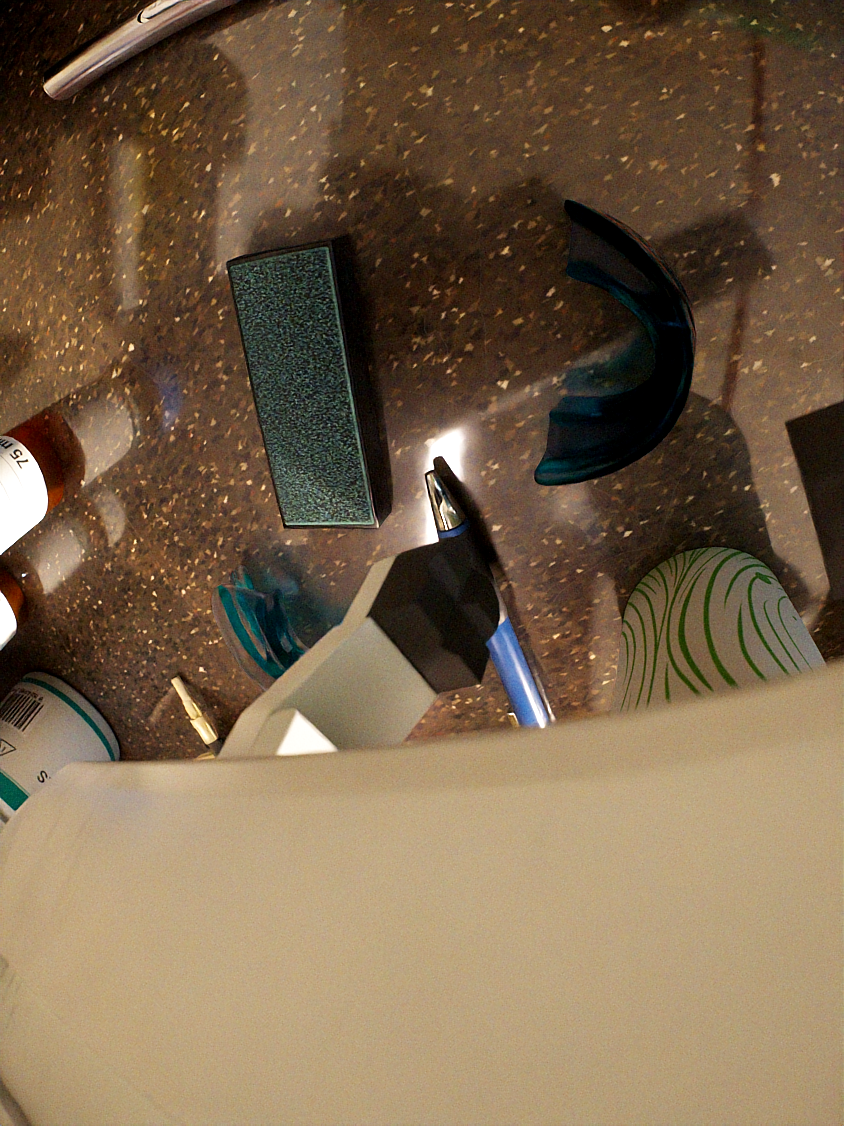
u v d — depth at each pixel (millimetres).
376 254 144
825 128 97
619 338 142
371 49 113
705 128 108
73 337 173
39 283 164
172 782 67
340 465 166
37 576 241
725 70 97
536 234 133
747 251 122
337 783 51
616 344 143
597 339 144
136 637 244
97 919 53
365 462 164
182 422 182
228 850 51
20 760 236
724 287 128
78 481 205
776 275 123
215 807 57
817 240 114
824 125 97
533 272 138
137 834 62
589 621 189
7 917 64
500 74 112
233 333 163
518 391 156
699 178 115
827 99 93
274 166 135
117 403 184
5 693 310
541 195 127
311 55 116
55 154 138
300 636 219
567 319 143
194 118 129
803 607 168
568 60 106
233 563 208
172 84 123
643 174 119
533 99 114
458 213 134
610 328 141
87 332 171
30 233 154
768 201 113
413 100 119
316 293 142
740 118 104
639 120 111
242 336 152
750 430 146
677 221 123
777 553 162
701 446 152
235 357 167
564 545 177
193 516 201
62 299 166
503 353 151
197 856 53
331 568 200
